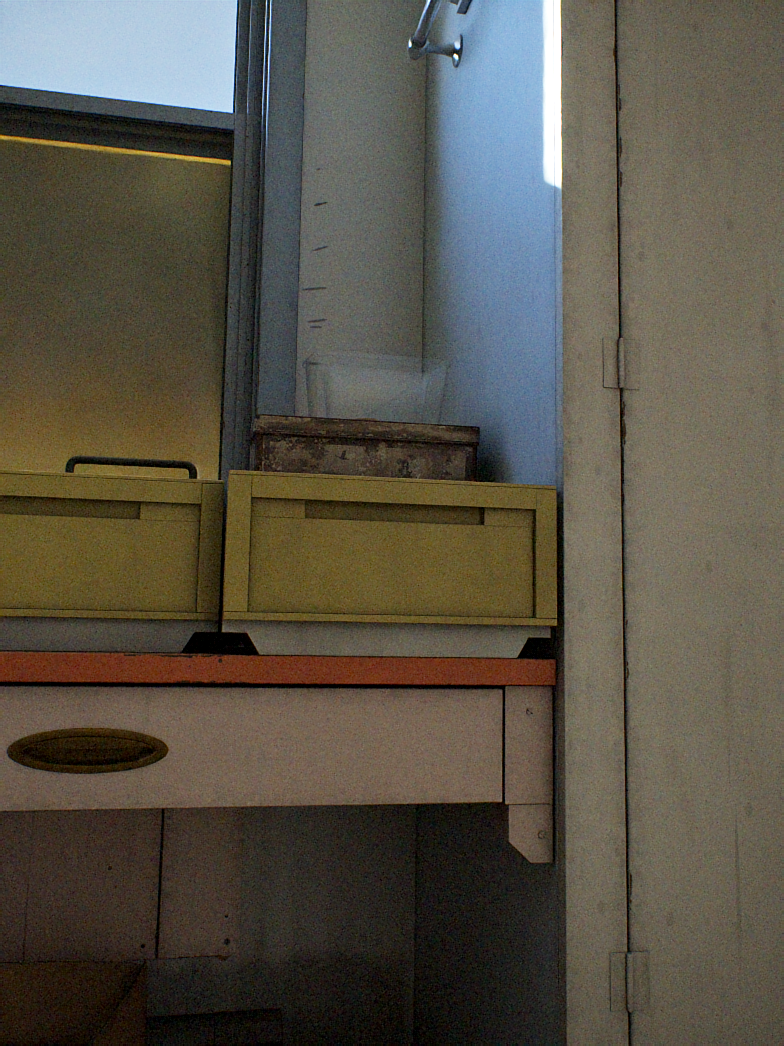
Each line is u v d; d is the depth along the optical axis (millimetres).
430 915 1352
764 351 976
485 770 892
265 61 1562
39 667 816
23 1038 1062
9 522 874
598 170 963
